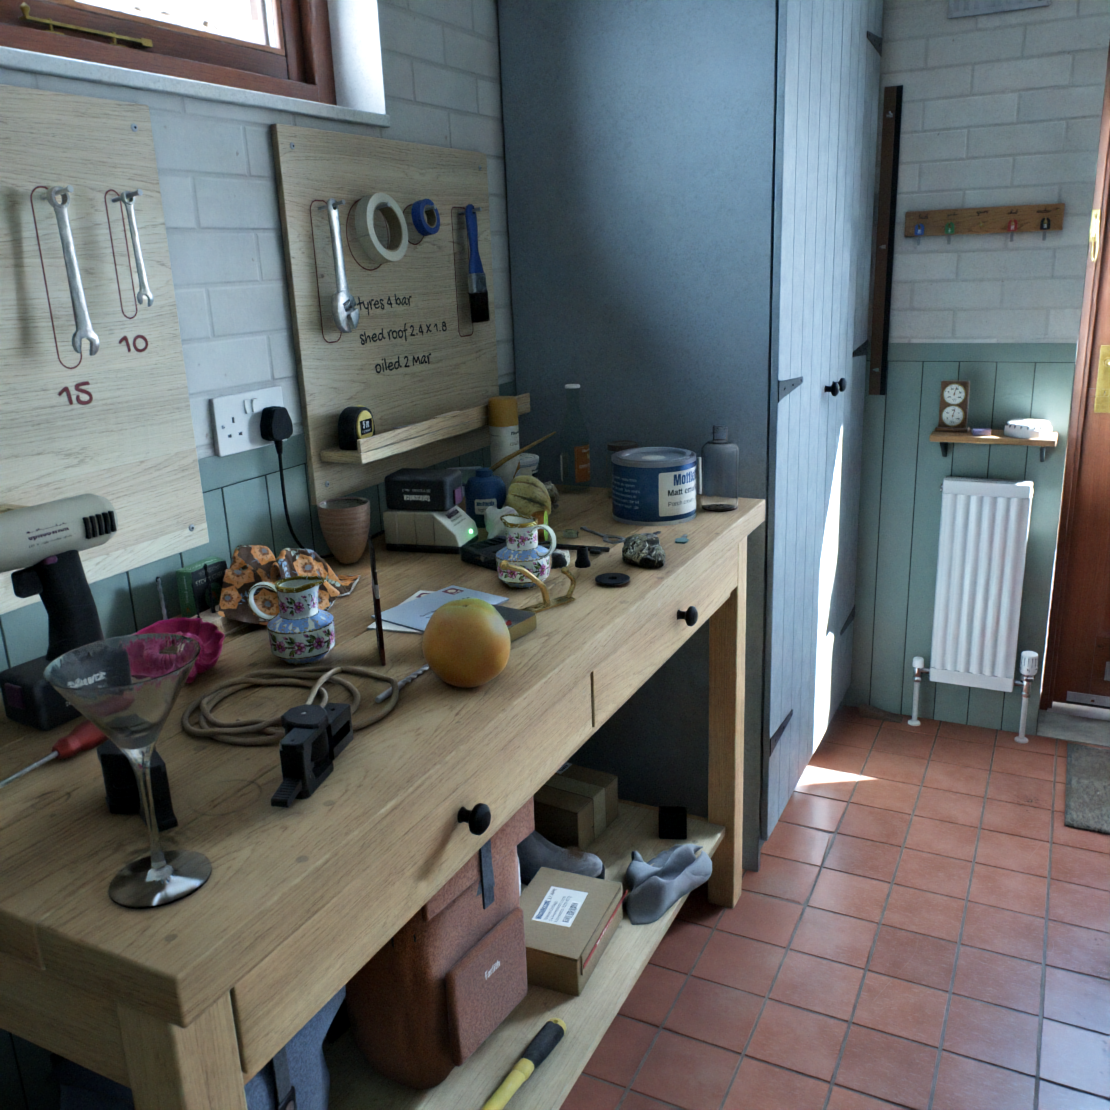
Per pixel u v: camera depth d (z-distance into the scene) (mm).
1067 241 2531
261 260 1523
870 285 2768
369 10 1717
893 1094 1686
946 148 2597
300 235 1574
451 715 1082
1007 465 2732
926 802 2565
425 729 1052
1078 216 2506
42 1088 1310
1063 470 2674
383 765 980
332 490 1701
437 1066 1464
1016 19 2455
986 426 2729
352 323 1650
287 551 1407
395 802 916
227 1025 790
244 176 1477
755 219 1919
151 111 1321
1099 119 2433
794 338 2065
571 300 2134
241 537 1538
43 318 1196
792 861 2340
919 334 2745
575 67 1997
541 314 2174
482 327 2083
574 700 1325
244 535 1543
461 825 1090
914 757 2797
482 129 2037
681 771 2322
